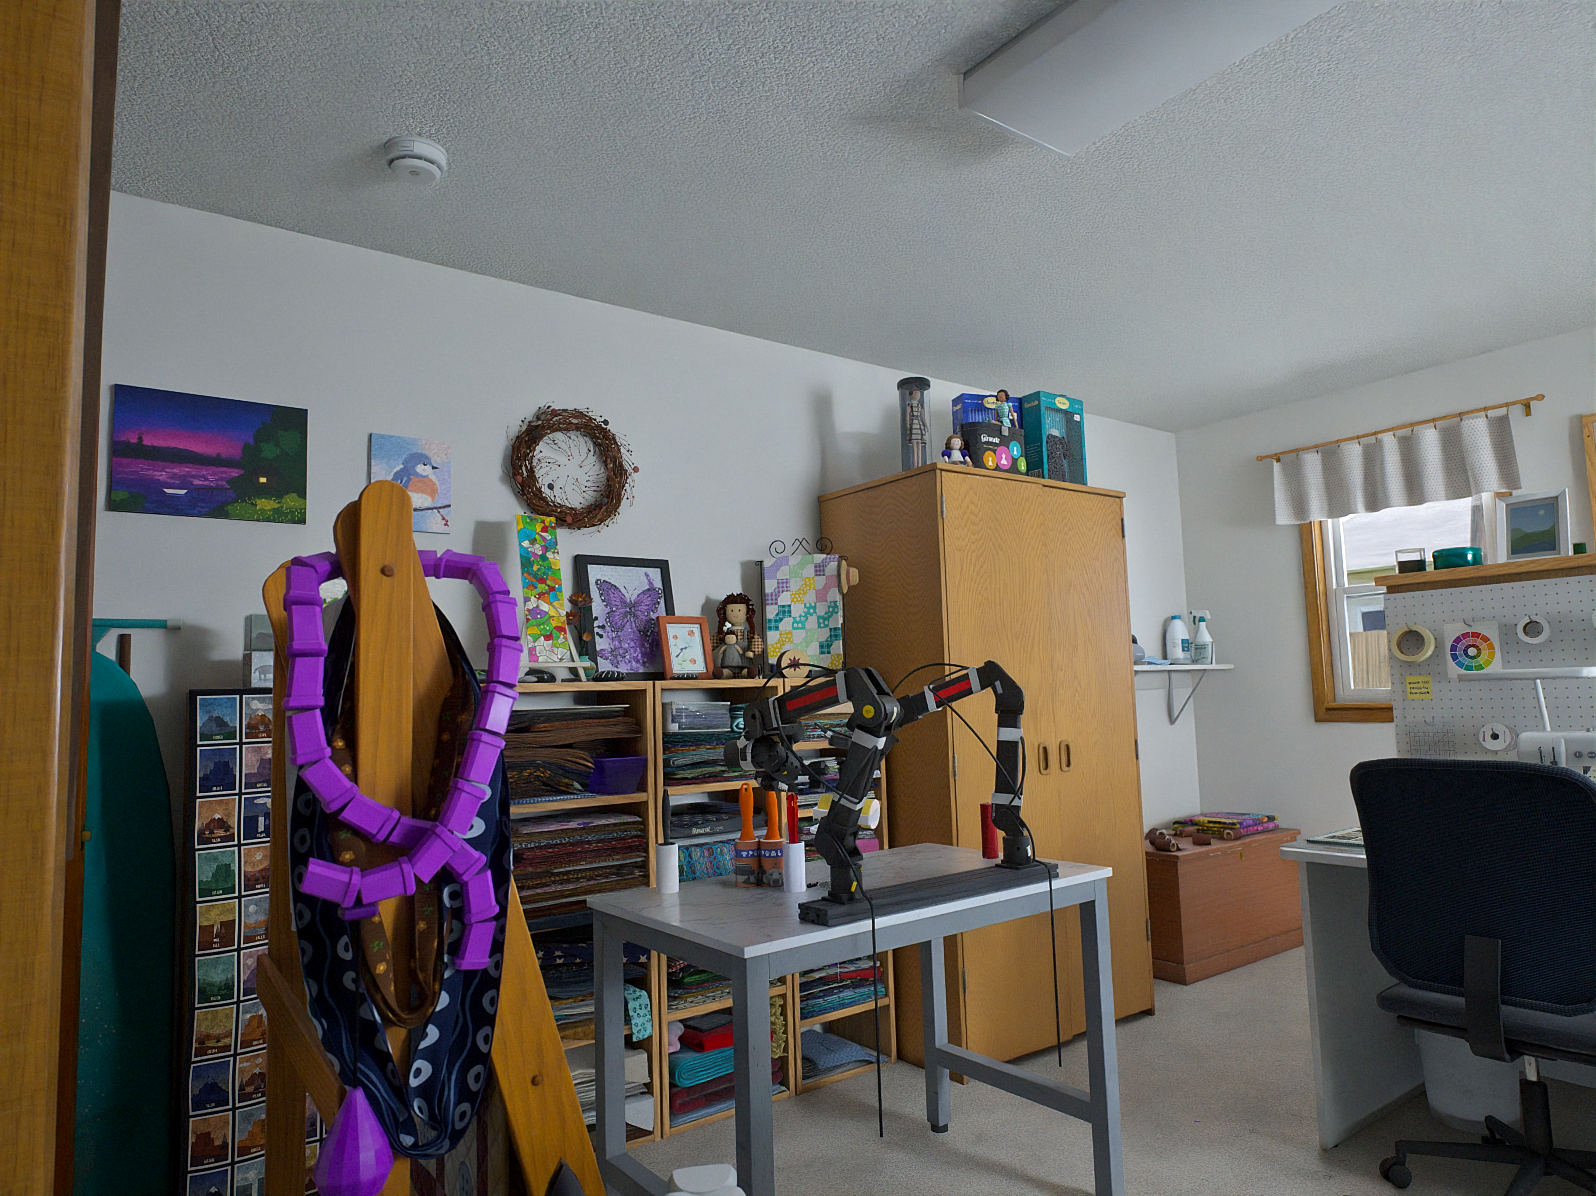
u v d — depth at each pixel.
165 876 2.241
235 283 2.539
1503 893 2.062
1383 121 2.277
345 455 2.659
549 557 2.769
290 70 1.972
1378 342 3.774
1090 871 2.260
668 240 2.752
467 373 2.880
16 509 0.808
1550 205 2.713
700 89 2.076
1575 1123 2.572
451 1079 1.044
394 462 2.715
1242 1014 3.500
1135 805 3.564
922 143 2.307
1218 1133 2.580
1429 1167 2.366
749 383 3.479
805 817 3.277
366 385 2.708
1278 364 3.997
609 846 2.635
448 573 1.137
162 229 2.453
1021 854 2.159
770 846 2.192
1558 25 1.959
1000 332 3.540
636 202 2.537
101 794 2.200
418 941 1.045
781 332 3.472
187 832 2.054
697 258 2.870
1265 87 2.133
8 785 0.789
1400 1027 2.735
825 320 3.374
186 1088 2.014
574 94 2.079
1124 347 3.739
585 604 2.841
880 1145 2.574
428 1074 1.042
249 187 2.405
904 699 2.254
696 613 3.264
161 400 2.402
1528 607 2.732
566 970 2.543
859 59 1.995
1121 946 3.444
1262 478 4.666
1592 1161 2.154
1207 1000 3.667
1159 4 1.754
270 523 2.536
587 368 3.110
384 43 1.901
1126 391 4.297
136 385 2.391
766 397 3.518
